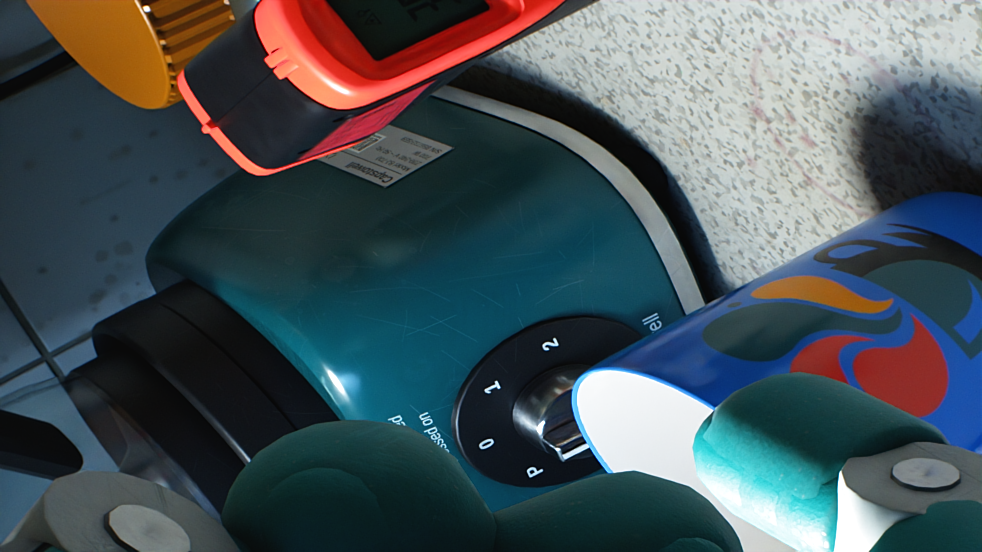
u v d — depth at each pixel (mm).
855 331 437
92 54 550
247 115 389
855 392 200
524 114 620
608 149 606
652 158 607
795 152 537
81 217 832
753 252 603
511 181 597
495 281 590
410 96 383
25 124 786
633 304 615
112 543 144
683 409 500
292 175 640
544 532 160
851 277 449
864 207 531
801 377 203
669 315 625
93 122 805
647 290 615
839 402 197
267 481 155
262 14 345
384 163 623
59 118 793
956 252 454
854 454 191
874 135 499
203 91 400
